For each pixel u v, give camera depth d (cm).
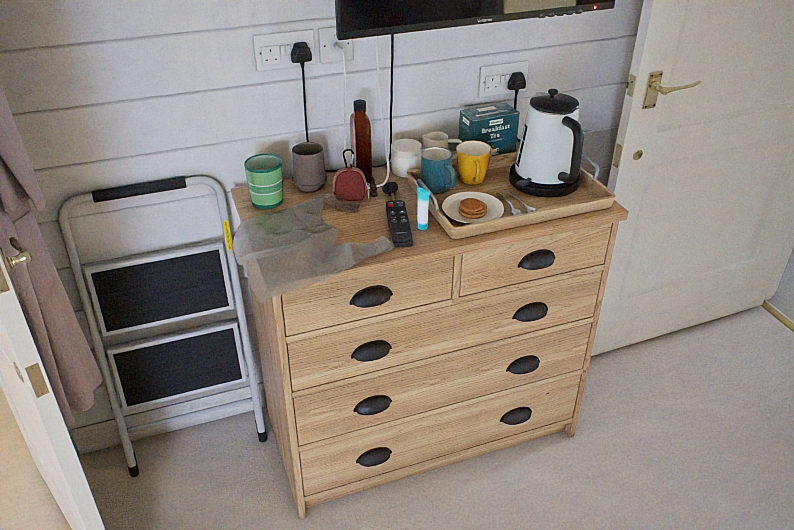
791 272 297.4
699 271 252.5
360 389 181.9
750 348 259.8
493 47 194.5
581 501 207.0
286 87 180.7
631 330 255.0
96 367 175.0
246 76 175.7
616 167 210.6
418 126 199.9
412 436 199.3
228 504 205.9
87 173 175.3
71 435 217.2
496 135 195.0
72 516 176.5
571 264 183.5
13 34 153.6
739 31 198.8
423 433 200.2
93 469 215.9
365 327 171.0
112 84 166.0
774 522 201.7
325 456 191.3
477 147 188.6
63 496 180.0
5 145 129.3
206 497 207.8
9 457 219.5
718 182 229.7
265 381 219.6
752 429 229.0
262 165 180.0
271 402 214.0
